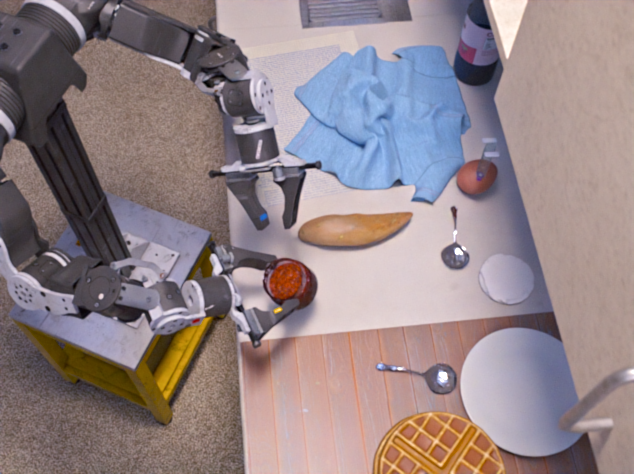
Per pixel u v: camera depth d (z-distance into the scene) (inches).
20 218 42.60
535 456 44.53
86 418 80.78
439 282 49.98
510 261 50.29
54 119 47.50
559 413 45.47
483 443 41.98
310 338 47.85
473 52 54.96
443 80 58.03
